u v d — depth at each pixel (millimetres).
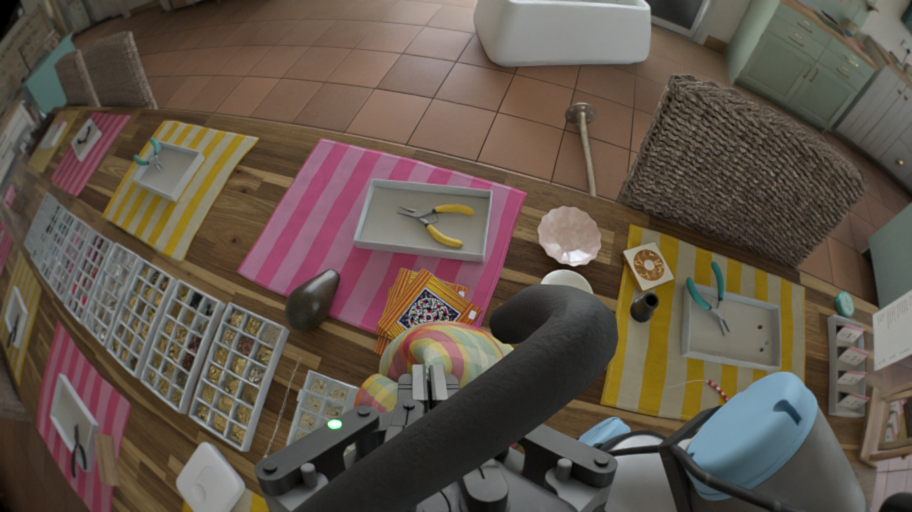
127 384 469
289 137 722
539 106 1846
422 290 559
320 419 503
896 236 1378
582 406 552
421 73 1899
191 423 470
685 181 652
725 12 2047
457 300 557
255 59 1947
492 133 1741
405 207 654
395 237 637
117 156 685
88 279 517
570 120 1779
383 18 2145
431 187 665
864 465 505
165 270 574
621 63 2082
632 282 641
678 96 518
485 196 677
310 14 2182
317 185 674
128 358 474
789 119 530
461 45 2032
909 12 1055
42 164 663
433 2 2259
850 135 2035
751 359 594
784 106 2159
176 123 731
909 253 1252
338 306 582
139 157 683
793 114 2175
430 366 192
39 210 562
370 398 318
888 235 1452
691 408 554
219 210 638
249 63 1930
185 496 394
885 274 1444
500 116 1793
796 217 631
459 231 650
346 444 126
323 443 120
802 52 1683
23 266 493
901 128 1673
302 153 705
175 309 542
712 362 592
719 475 136
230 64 1933
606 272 647
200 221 622
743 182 621
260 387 496
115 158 682
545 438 138
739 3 1931
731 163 592
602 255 660
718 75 2205
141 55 2101
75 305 494
